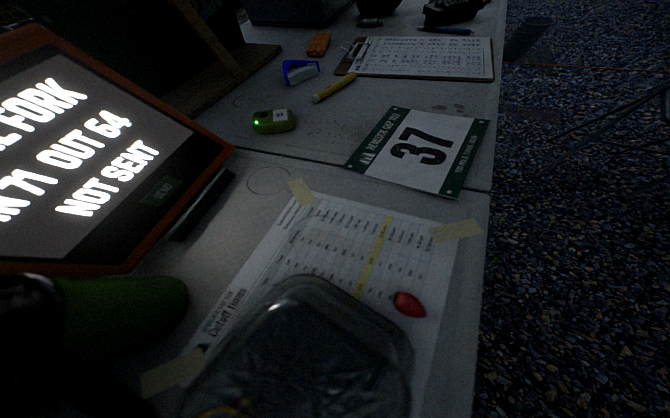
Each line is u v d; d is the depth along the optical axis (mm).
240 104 352
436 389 144
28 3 200
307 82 372
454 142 260
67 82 153
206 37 315
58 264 158
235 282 193
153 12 288
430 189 226
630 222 879
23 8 200
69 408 132
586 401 608
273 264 199
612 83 1360
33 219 146
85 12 234
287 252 205
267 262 201
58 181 154
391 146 270
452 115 295
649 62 1450
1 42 130
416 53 385
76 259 165
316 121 311
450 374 148
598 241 848
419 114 299
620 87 1344
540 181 1012
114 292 135
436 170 239
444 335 160
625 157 1054
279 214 230
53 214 153
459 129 272
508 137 1189
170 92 366
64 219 158
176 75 362
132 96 184
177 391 155
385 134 282
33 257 148
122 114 179
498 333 714
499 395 633
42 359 90
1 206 135
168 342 172
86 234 168
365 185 242
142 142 193
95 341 114
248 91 372
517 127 1221
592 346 670
